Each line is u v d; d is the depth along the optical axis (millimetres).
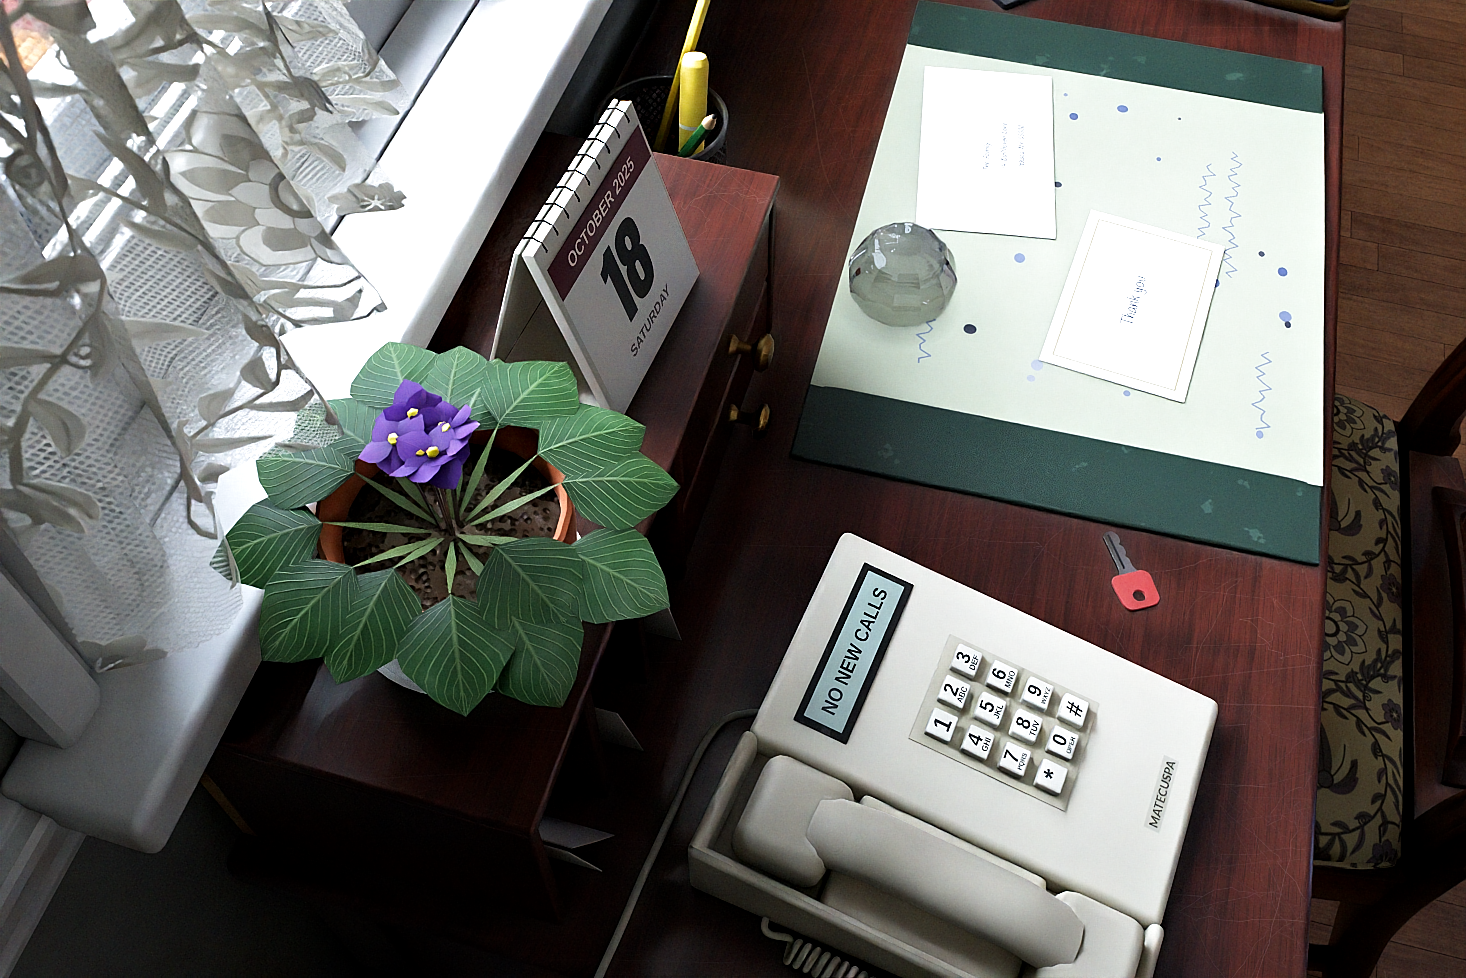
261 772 579
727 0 1046
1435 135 2080
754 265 753
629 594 508
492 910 652
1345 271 1917
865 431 807
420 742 564
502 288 706
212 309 643
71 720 511
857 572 700
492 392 555
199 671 535
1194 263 883
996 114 964
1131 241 894
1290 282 875
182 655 539
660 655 729
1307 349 843
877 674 672
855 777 644
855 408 817
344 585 503
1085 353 840
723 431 777
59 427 307
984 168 933
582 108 1003
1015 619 699
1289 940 642
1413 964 1375
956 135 951
